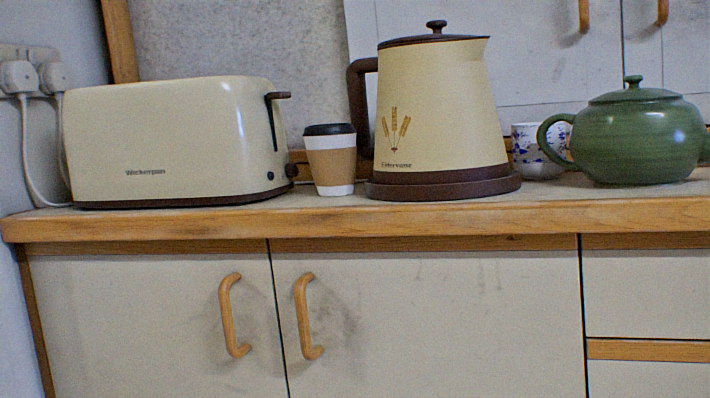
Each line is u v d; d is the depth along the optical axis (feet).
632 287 2.407
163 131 2.782
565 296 2.477
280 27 3.548
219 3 3.611
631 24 3.001
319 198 2.854
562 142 2.906
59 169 3.416
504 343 2.575
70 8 3.550
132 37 3.773
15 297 3.035
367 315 2.703
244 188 2.783
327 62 3.518
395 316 2.671
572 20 3.059
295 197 2.946
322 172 2.838
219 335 2.906
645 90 2.449
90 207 2.965
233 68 3.664
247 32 3.602
